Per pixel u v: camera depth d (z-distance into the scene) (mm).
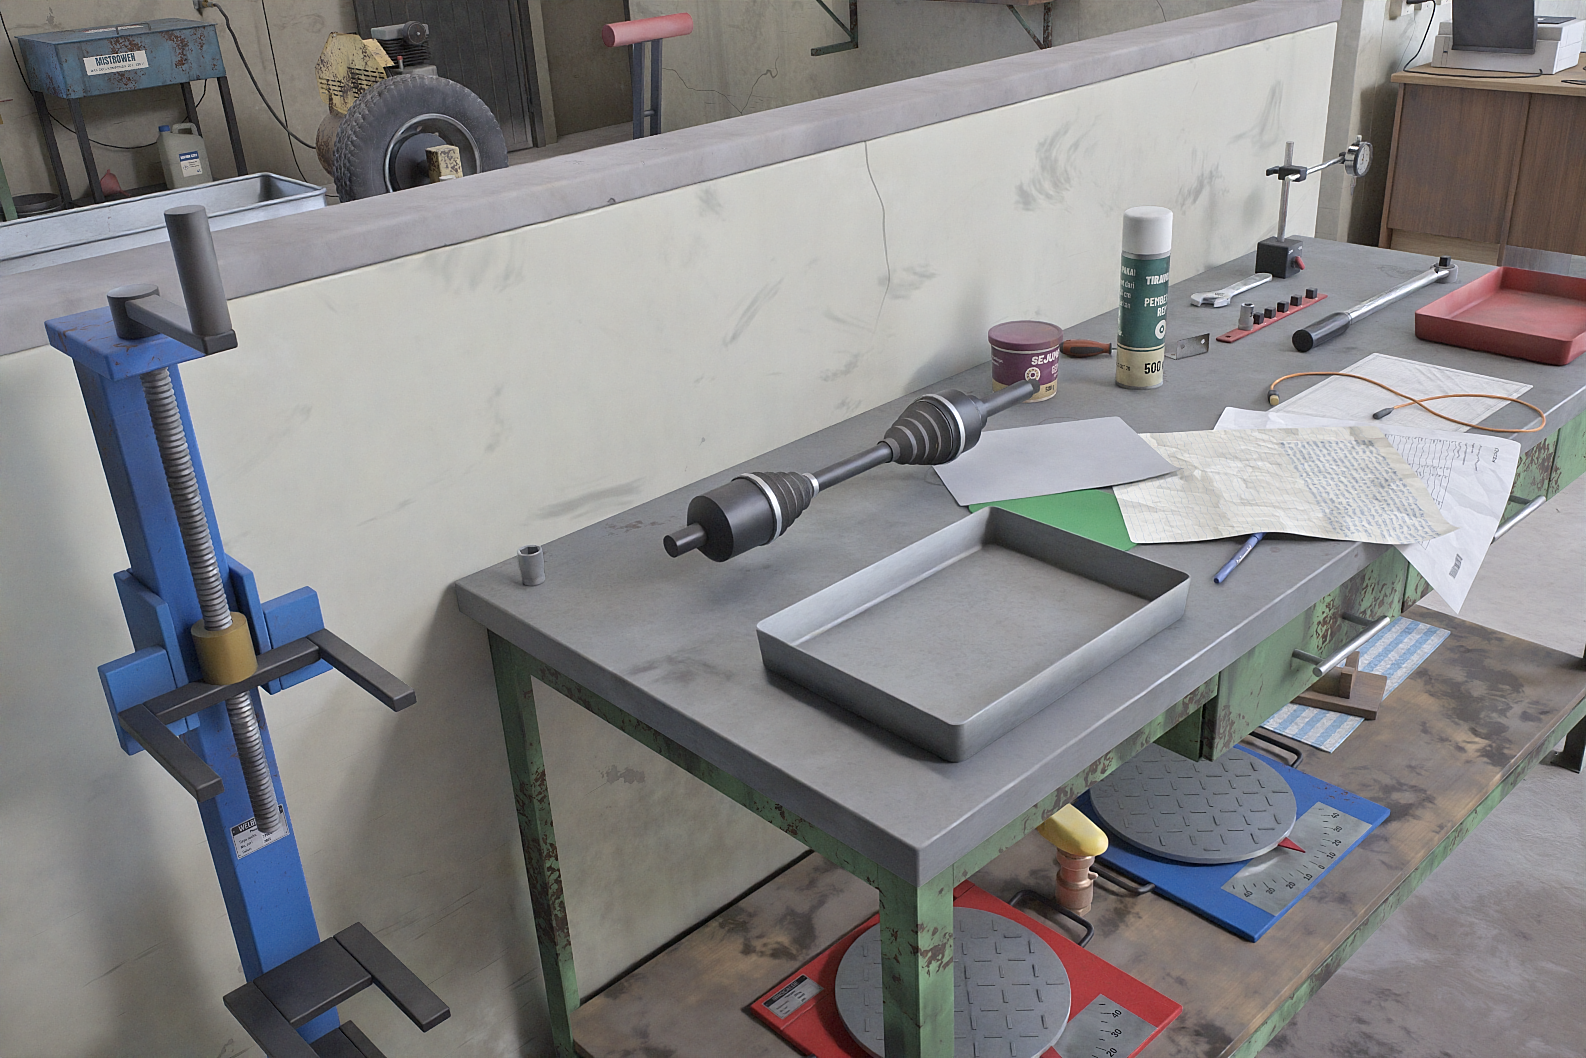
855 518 1697
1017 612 1469
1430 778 2254
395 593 1572
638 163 1638
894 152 1915
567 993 1888
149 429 1157
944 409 1729
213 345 989
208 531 1177
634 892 1971
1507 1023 2065
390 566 1558
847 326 1947
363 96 4654
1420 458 1757
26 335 1245
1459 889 2318
